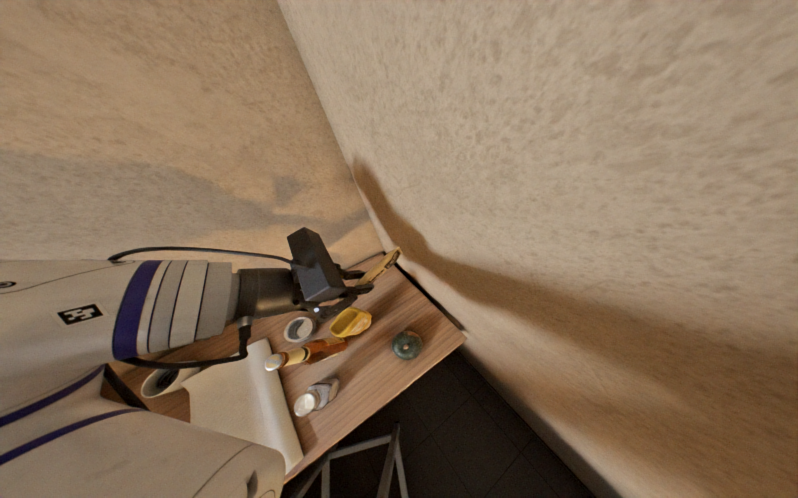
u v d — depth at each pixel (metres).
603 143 0.063
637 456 0.200
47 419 0.103
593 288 0.103
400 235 0.344
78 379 0.117
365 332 0.447
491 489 0.739
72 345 0.100
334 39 0.130
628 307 0.095
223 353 0.428
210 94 0.171
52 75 0.128
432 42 0.082
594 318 0.117
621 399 0.153
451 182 0.135
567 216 0.088
